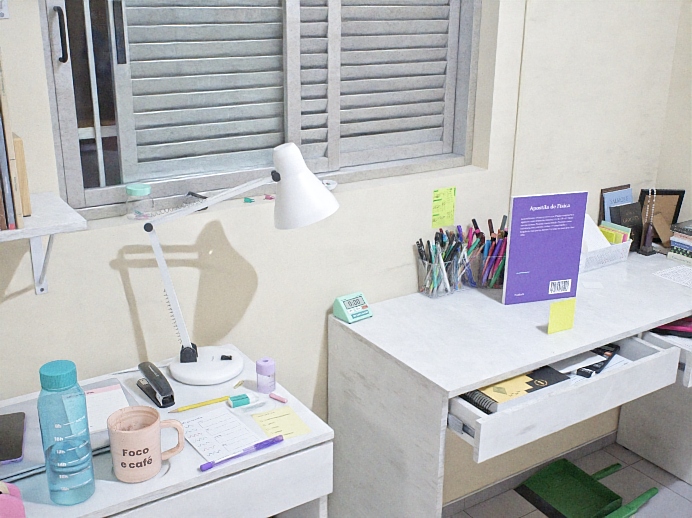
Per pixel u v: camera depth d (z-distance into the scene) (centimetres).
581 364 175.7
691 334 193.9
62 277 149.7
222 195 146.7
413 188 191.4
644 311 190.3
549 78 206.5
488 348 169.9
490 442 148.1
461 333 177.1
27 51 135.2
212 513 128.4
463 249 197.3
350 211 182.9
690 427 246.1
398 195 189.5
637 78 226.1
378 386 173.0
